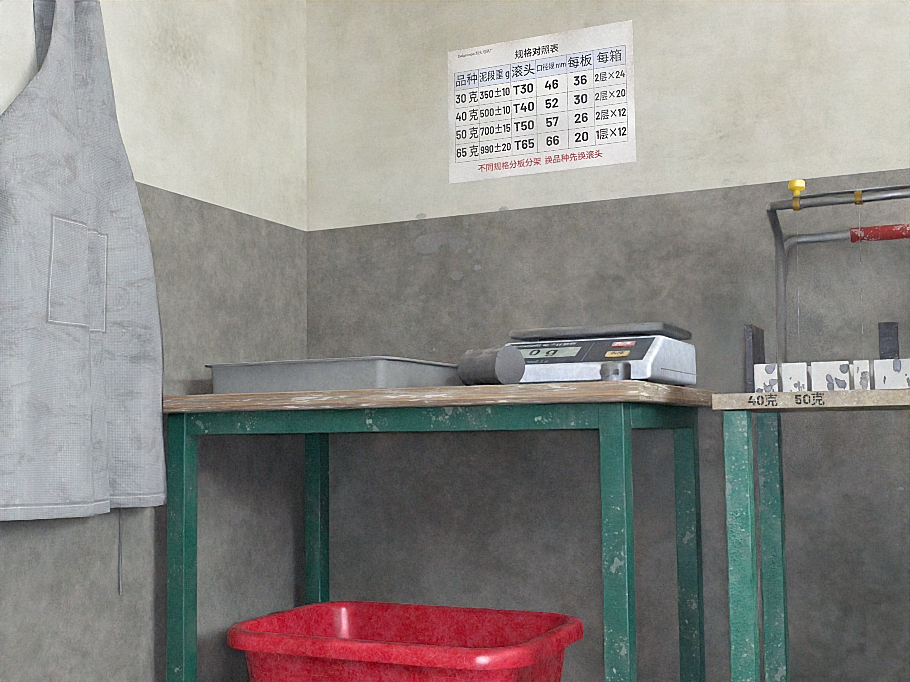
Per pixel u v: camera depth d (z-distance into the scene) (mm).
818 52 2106
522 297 2332
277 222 2468
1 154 1690
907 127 2028
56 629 1820
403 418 1817
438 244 2424
